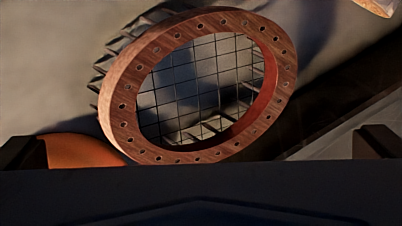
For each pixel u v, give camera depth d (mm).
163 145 320
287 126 355
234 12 292
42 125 306
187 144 329
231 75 349
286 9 344
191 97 343
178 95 338
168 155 316
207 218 93
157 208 97
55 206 98
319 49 372
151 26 284
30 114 300
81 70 301
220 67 342
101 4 289
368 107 337
